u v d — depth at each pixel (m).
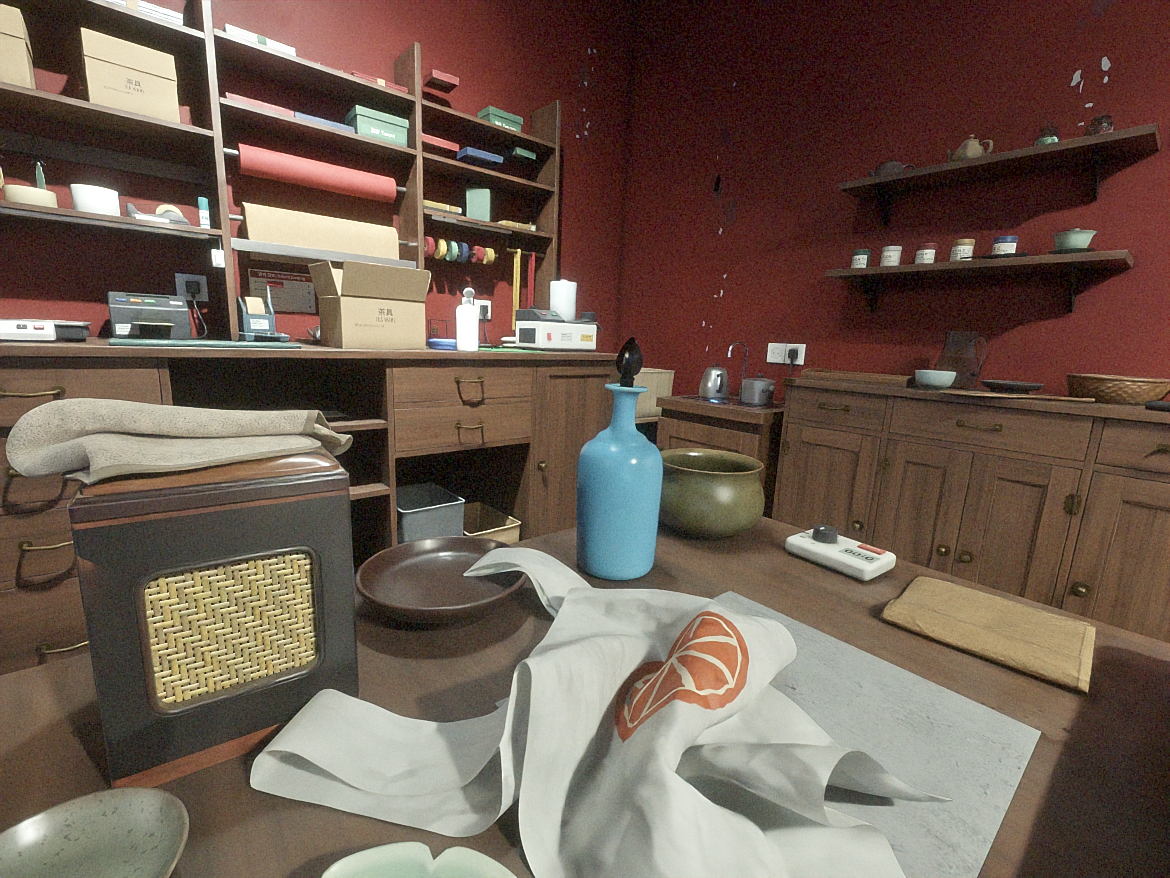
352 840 0.251
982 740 0.333
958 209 1.756
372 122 1.867
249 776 0.284
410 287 1.613
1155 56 1.398
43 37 1.449
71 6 1.385
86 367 1.124
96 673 0.253
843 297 2.064
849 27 1.957
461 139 2.253
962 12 1.699
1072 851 0.262
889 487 1.642
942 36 1.745
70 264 1.559
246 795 0.273
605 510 0.511
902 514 1.628
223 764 0.291
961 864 0.251
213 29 1.524
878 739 0.330
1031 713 0.361
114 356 1.141
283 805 0.268
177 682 0.279
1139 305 1.463
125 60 1.437
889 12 1.854
